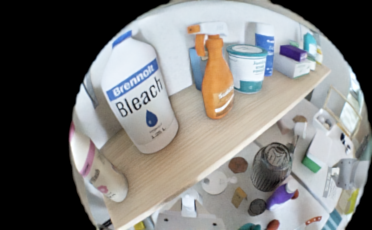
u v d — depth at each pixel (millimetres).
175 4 157
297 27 488
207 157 272
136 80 161
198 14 245
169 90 394
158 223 150
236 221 559
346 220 899
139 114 201
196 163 266
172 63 337
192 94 396
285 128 773
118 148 301
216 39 194
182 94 401
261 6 263
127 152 291
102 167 162
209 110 308
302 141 776
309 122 864
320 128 781
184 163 267
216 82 254
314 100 1203
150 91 194
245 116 328
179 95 400
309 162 633
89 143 133
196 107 359
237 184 664
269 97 368
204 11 242
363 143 1229
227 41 388
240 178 681
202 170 257
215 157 271
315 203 545
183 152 282
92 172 133
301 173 659
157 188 239
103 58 153
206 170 258
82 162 108
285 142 782
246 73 324
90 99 187
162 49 283
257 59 288
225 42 387
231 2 233
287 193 420
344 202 1188
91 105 215
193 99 381
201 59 309
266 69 419
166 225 152
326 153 577
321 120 796
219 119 327
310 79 452
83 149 113
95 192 349
